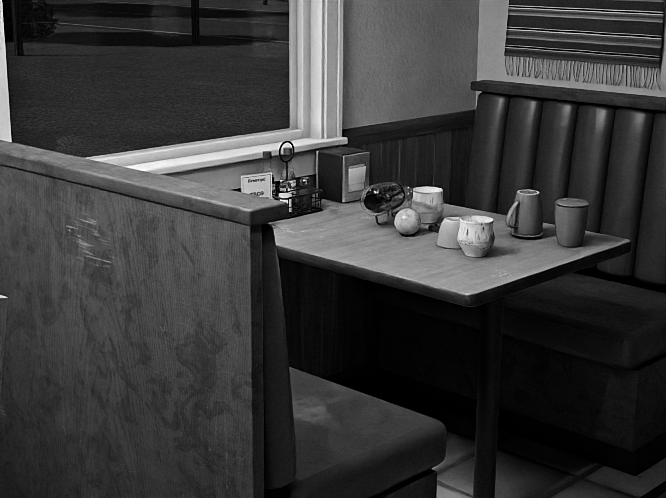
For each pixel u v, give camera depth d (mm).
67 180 2413
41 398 2658
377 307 3980
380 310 3898
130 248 2300
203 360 2199
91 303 2437
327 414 2636
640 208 3661
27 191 2535
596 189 3745
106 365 2440
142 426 2387
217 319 2146
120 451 2463
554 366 3436
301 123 3624
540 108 3890
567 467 3432
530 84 3966
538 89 3857
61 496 2677
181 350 2243
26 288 2615
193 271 2170
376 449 2457
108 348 2423
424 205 3200
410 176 3979
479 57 4131
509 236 3091
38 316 2600
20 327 2666
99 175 2329
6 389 2768
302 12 3533
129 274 2319
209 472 2252
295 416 2623
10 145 2666
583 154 3760
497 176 4024
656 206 3592
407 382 3946
